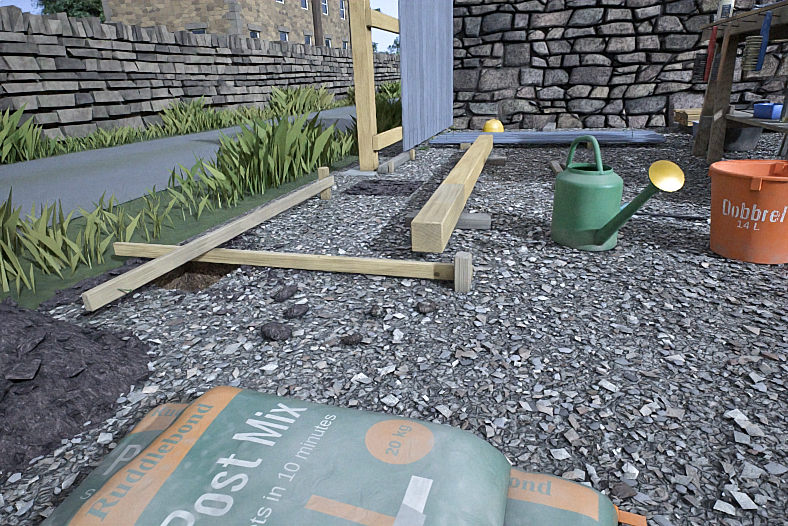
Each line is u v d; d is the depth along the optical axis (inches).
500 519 20.69
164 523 18.30
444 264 54.78
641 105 192.23
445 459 20.25
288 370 39.99
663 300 49.22
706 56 103.96
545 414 33.37
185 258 57.47
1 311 36.93
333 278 58.25
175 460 21.05
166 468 20.67
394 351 42.16
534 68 198.78
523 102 203.88
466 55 205.77
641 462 28.82
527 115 205.55
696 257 59.11
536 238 69.15
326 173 96.03
